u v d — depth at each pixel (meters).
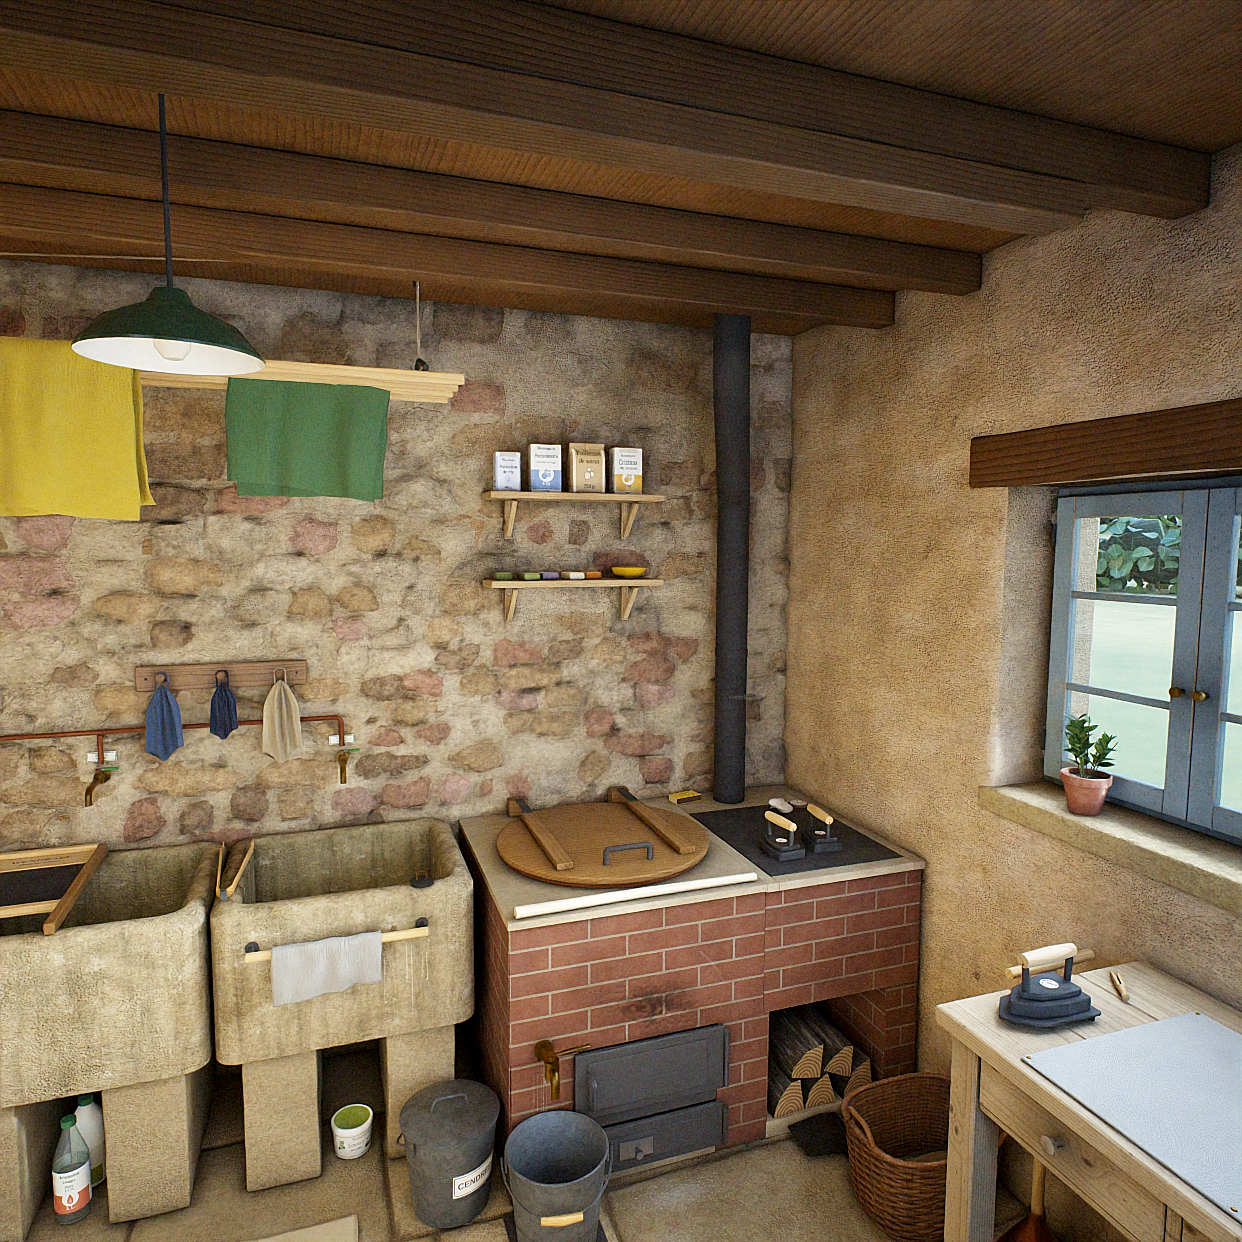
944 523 2.526
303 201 1.739
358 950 2.214
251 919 2.183
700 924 2.360
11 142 1.559
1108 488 2.199
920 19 1.276
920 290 2.337
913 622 2.652
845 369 2.941
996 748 2.358
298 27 1.136
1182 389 1.799
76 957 2.053
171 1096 2.185
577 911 2.232
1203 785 1.949
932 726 2.590
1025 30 1.302
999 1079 1.590
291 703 2.685
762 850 2.673
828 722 3.135
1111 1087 1.450
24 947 2.018
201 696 2.668
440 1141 2.127
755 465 3.250
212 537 2.655
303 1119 2.308
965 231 2.146
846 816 3.010
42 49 1.058
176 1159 2.205
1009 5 1.242
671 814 2.903
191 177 1.661
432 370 2.817
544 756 3.085
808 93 1.397
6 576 2.467
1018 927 2.278
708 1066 2.390
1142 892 1.922
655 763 3.234
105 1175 2.330
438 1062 2.421
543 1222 1.979
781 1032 2.655
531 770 3.084
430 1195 2.154
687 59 1.322
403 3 1.176
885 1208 2.147
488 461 2.921
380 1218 2.201
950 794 2.511
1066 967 1.697
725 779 3.147
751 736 3.379
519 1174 2.020
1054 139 1.575
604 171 1.806
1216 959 1.768
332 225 2.101
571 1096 2.273
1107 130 1.617
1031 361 2.187
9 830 2.529
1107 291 1.954
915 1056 2.697
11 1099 2.034
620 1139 2.310
